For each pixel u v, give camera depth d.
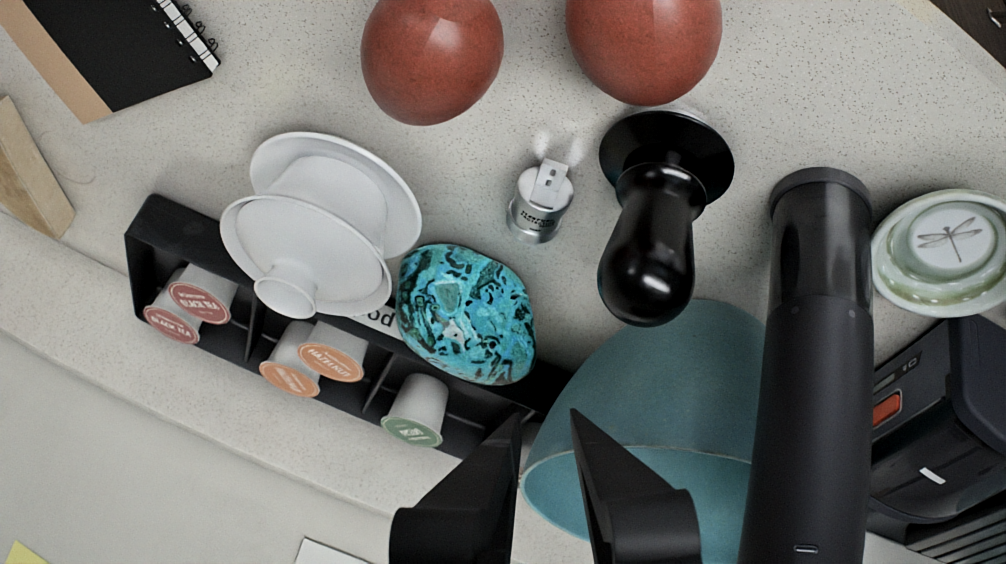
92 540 0.553
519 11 0.327
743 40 0.306
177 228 0.513
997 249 0.336
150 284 0.617
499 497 0.201
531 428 0.638
